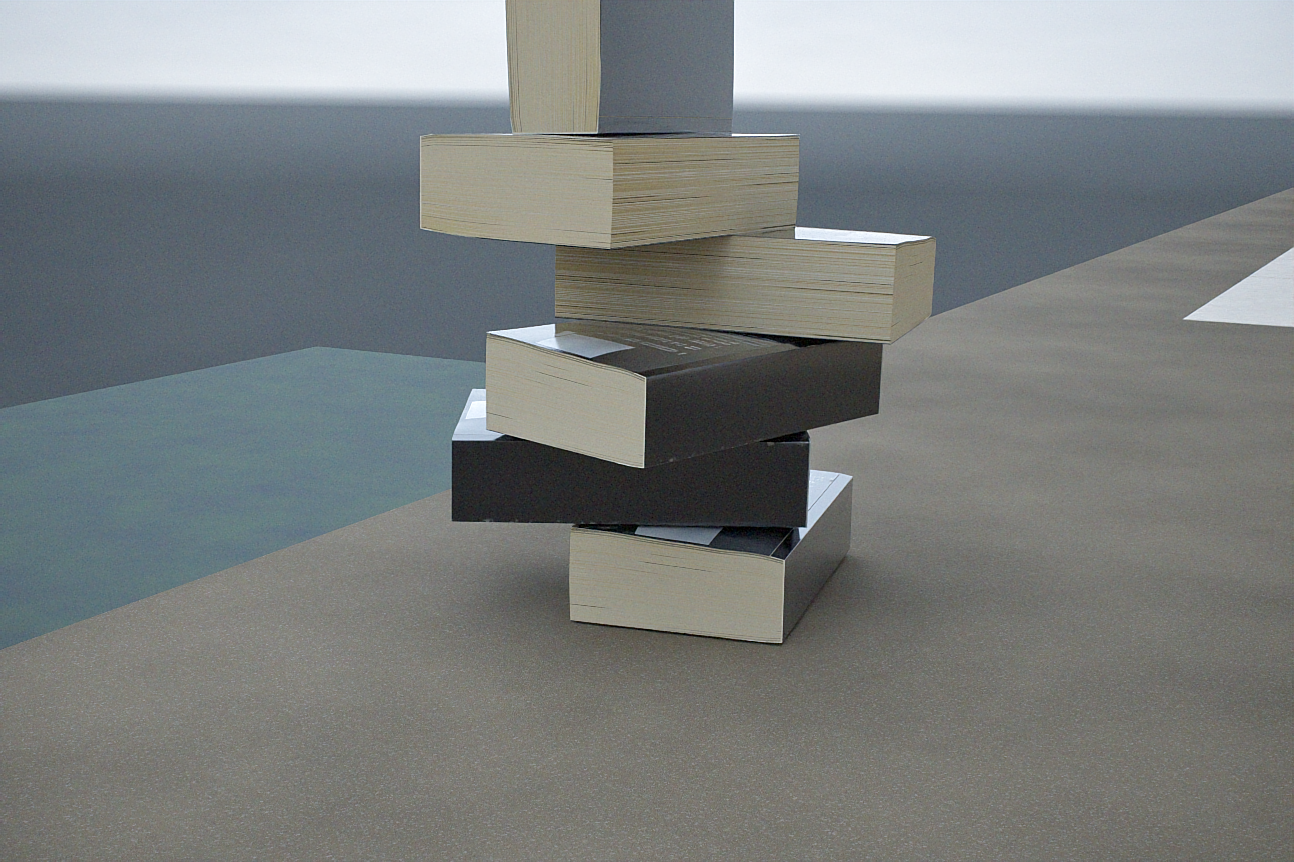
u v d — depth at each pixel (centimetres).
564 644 77.1
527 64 73.5
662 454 72.3
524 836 56.9
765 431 77.2
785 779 62.0
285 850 55.6
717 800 60.0
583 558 79.4
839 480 90.9
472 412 83.2
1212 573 90.3
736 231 79.4
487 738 65.6
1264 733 67.2
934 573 89.6
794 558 78.3
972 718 68.4
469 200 74.1
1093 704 70.2
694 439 73.7
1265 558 93.5
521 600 83.8
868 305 77.3
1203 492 109.4
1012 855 55.9
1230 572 90.5
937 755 64.5
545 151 71.4
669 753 64.3
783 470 78.8
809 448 78.5
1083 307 210.0
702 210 76.4
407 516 100.3
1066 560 92.5
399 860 55.0
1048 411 137.8
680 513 79.2
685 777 62.1
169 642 76.6
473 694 70.4
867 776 62.4
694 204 75.7
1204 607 84.1
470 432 79.5
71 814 58.2
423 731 66.2
